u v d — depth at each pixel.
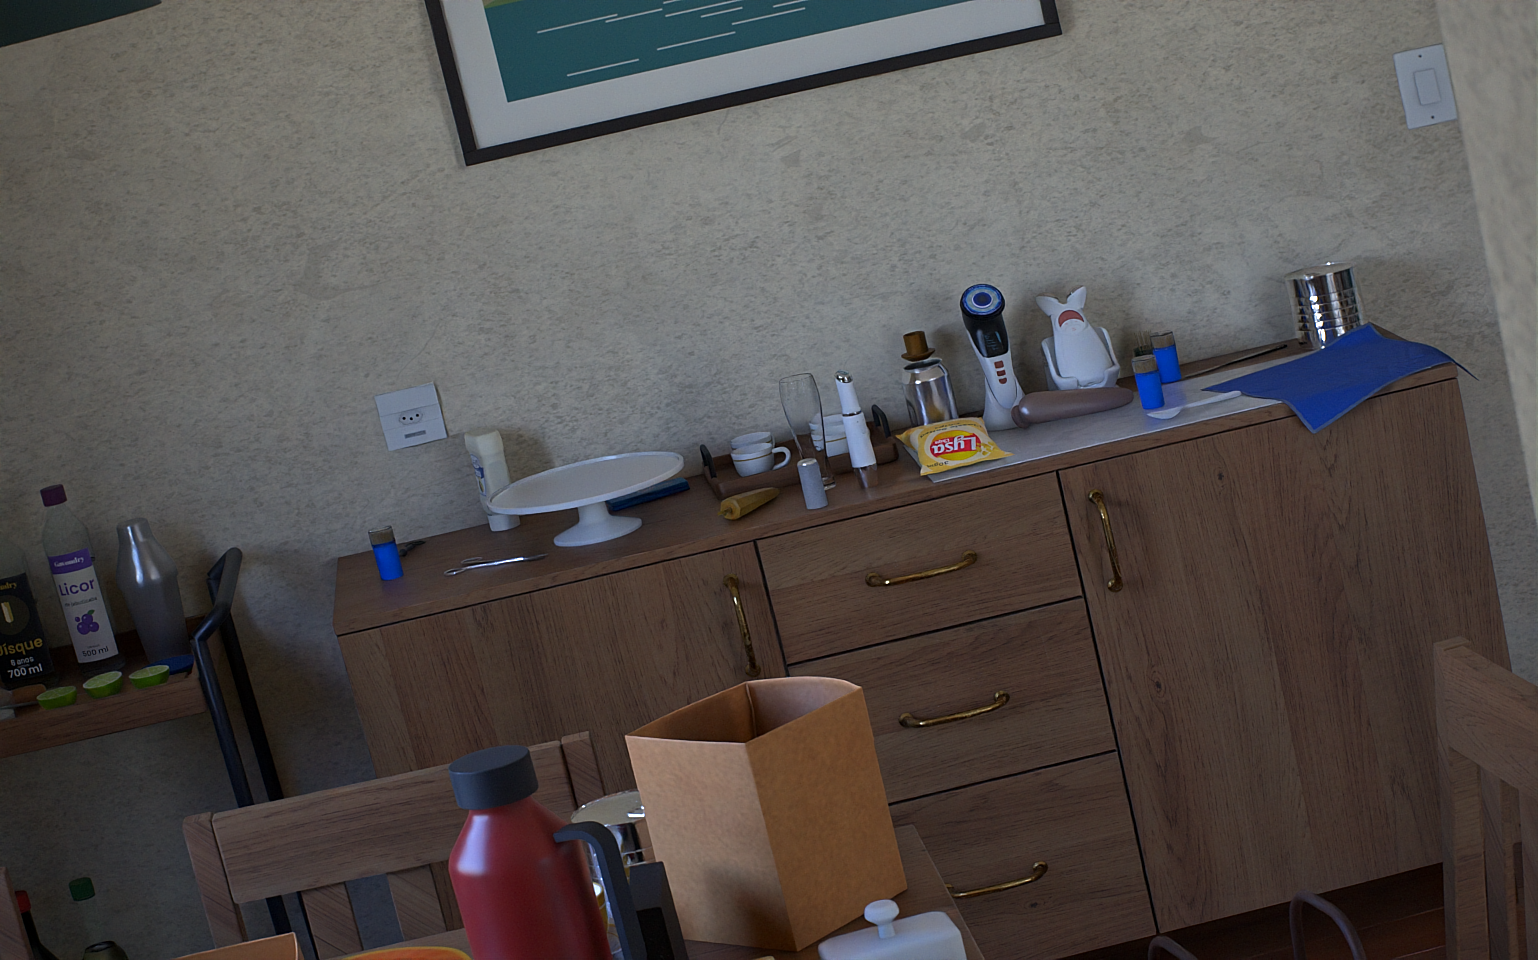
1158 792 4.529
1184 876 4.557
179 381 4.698
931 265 4.780
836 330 4.784
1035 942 4.553
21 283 4.647
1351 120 4.802
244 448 4.727
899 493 4.408
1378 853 4.582
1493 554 4.957
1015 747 4.494
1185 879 4.558
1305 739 4.537
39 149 4.612
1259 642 4.502
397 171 4.673
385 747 4.402
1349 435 4.457
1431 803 4.576
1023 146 4.759
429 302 4.714
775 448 4.623
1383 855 4.583
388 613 4.367
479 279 4.715
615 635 4.405
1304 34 4.770
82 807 4.805
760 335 4.774
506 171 4.689
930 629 4.449
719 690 4.435
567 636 4.399
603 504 4.544
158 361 4.689
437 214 4.691
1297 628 4.504
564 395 4.761
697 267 4.745
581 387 4.761
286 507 4.750
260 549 4.758
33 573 4.730
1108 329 4.826
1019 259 4.791
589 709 4.421
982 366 4.655
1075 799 4.518
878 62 4.689
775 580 4.413
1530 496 4.945
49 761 4.787
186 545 4.746
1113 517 4.445
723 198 4.729
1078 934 4.558
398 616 4.369
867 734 3.015
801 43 4.680
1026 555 4.443
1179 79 4.764
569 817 3.274
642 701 4.427
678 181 4.718
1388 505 4.483
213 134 4.635
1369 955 4.611
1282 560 4.482
